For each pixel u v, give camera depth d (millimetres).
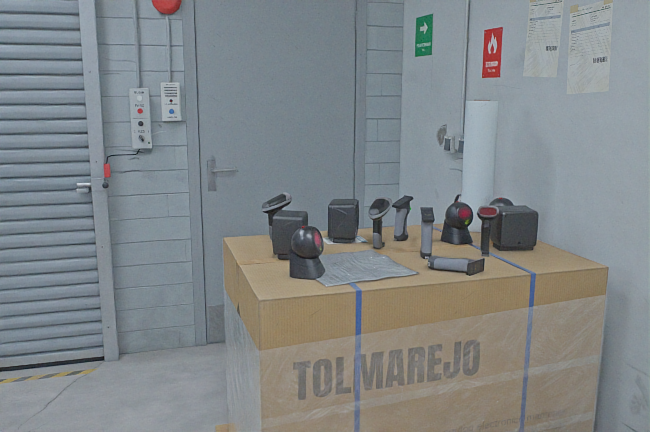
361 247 2105
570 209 2212
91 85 3032
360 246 2118
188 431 2640
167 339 3473
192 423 2704
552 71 2264
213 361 3330
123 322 3383
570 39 2159
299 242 1721
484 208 1954
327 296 1622
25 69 2960
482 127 2246
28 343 3215
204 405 2861
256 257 1972
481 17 2712
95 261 3230
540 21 2314
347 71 3476
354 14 3424
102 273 3223
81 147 3113
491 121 2247
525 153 2456
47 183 3087
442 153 3139
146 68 3164
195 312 3482
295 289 1654
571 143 2187
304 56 3389
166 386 3044
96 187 3100
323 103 3472
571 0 2143
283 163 3472
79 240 3185
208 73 3260
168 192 3317
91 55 3006
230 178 3402
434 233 2314
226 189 3408
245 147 3393
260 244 2139
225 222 3442
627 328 1974
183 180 3327
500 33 2573
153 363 3303
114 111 3160
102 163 3118
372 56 3497
